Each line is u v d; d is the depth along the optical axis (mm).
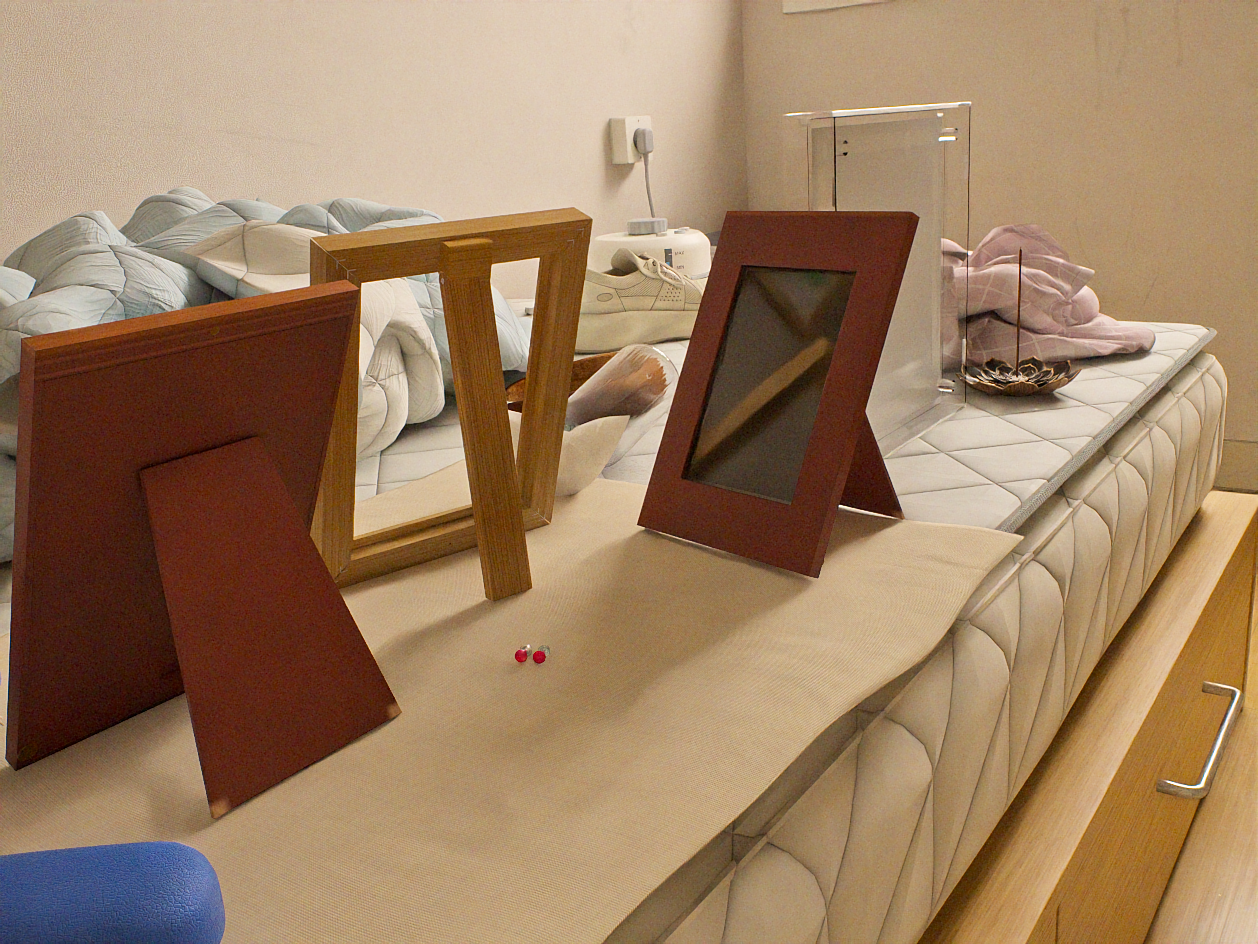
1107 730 878
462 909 401
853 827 528
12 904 355
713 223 2520
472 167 1898
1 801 490
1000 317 1183
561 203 2093
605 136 2177
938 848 615
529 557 729
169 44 1440
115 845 385
